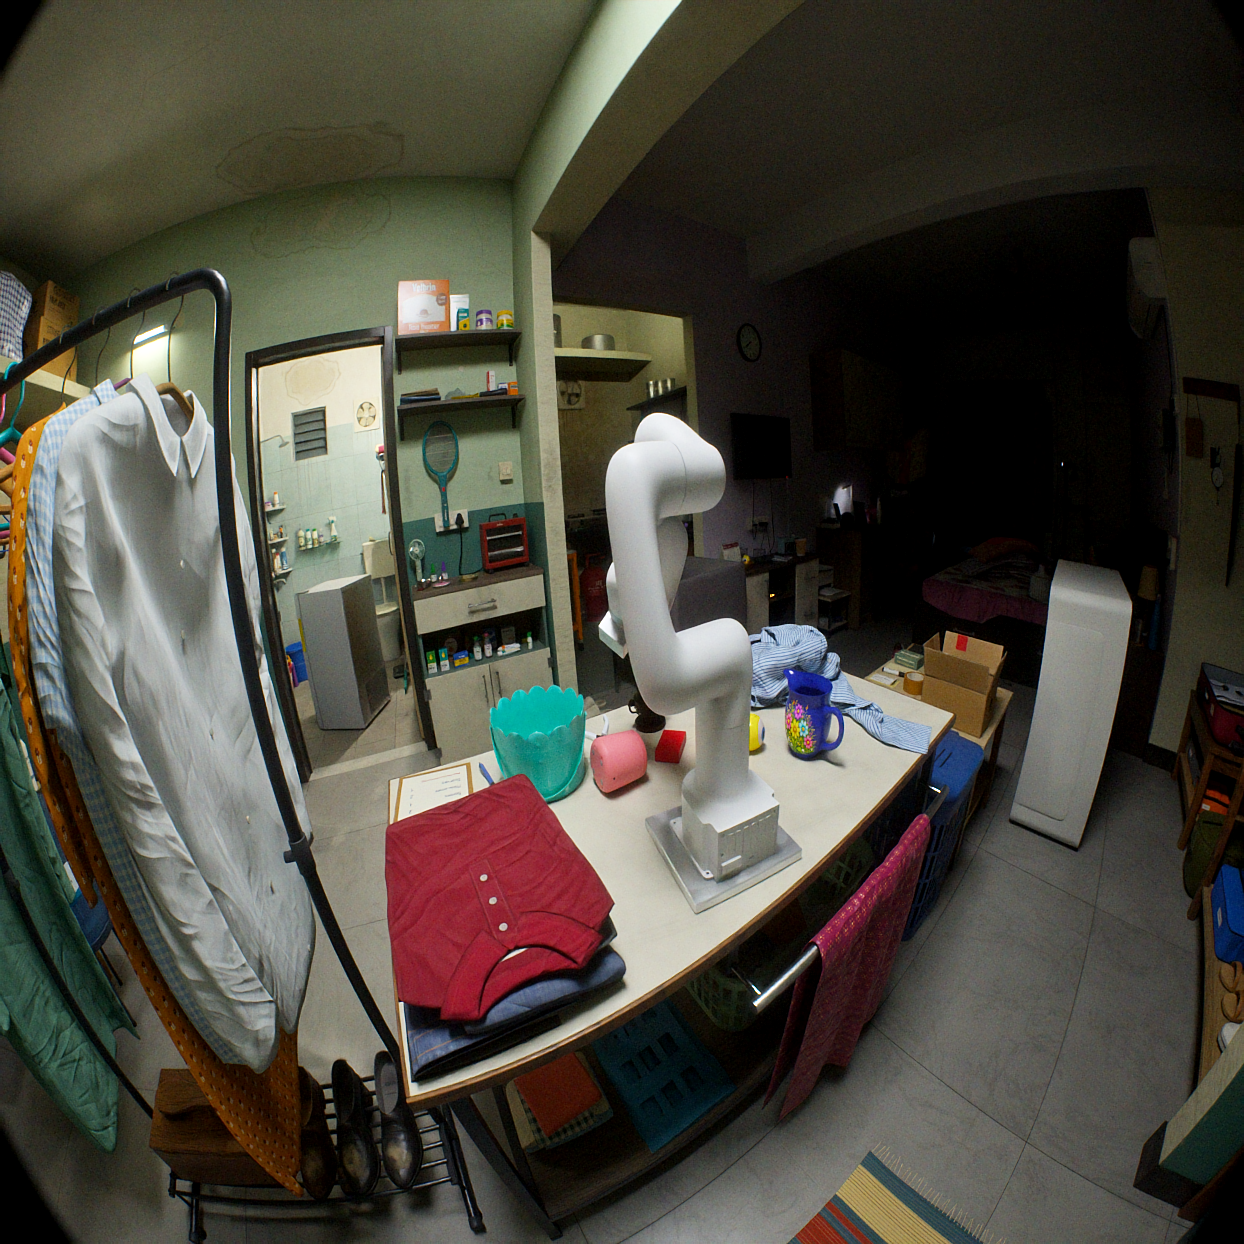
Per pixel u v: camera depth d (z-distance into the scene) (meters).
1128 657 1.290
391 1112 0.556
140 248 1.005
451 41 1.093
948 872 1.238
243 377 1.625
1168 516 1.153
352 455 4.005
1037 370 3.756
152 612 0.280
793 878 0.545
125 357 1.118
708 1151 0.660
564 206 1.802
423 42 1.045
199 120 0.709
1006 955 0.840
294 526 3.759
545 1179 0.526
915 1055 0.721
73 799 0.156
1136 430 2.259
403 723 2.801
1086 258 1.804
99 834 0.174
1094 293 2.197
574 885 0.464
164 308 1.227
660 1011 0.876
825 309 3.820
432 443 2.275
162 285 0.265
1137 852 0.800
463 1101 0.340
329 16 0.704
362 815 1.864
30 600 0.113
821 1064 0.630
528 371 2.236
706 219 2.911
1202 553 0.795
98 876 0.167
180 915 0.218
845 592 3.723
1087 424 3.154
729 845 0.535
